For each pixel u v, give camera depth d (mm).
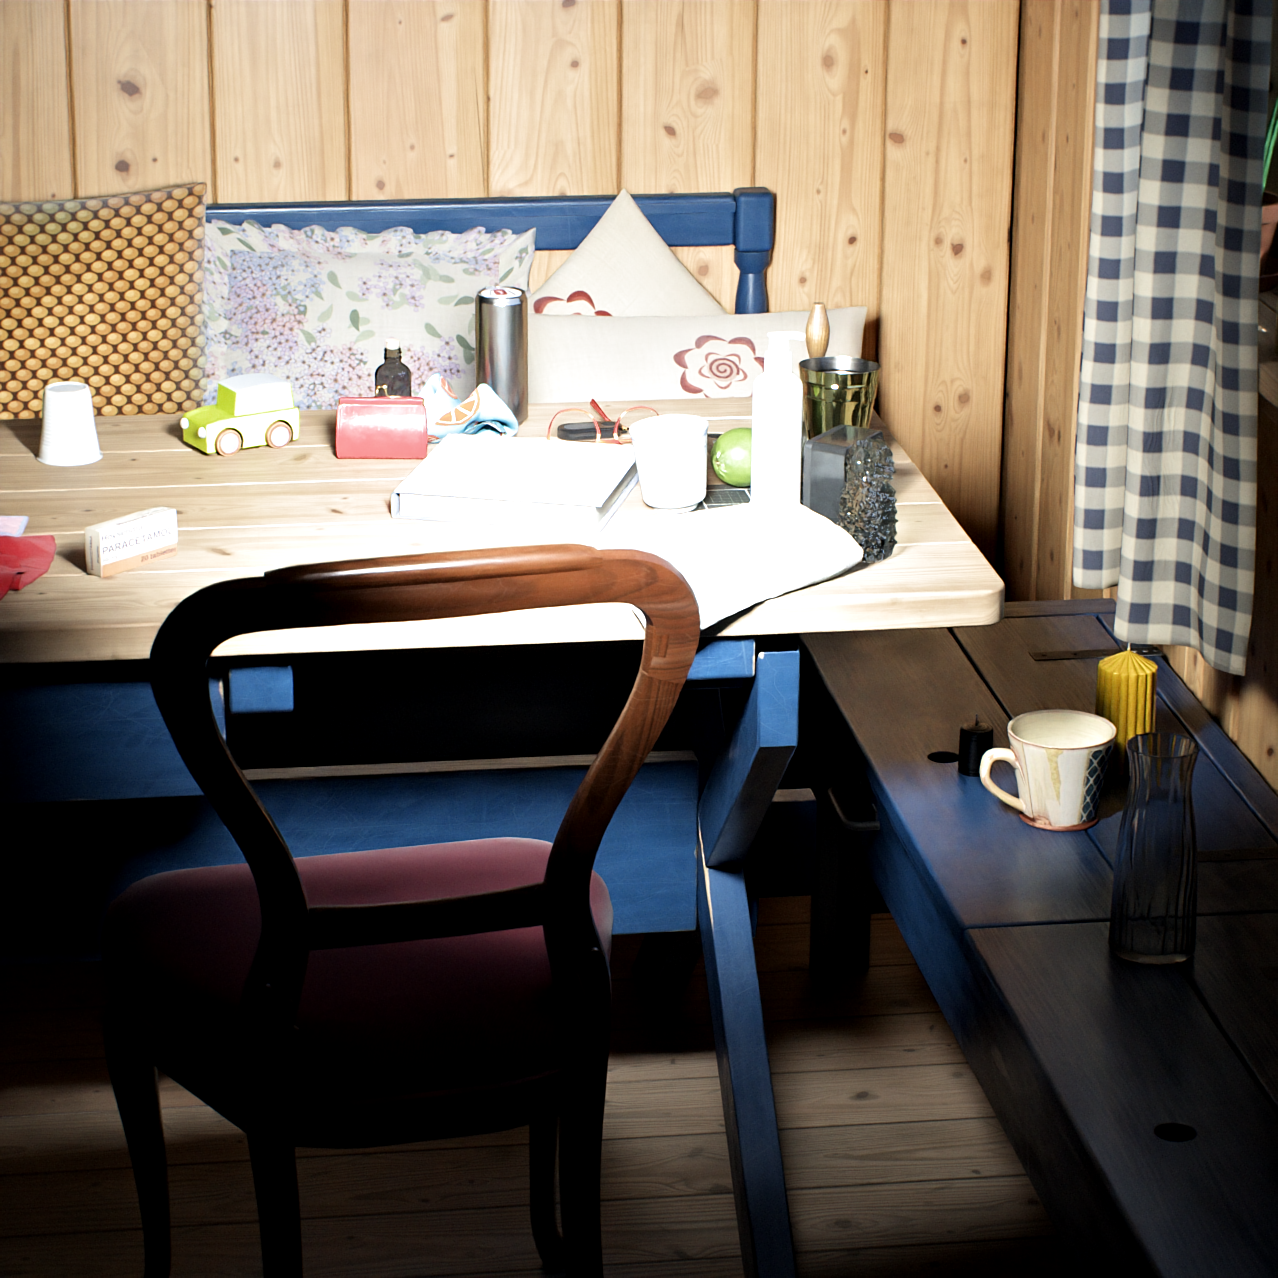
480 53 4831
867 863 4148
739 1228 3791
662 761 3932
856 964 4547
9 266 4635
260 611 3091
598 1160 3386
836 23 4879
